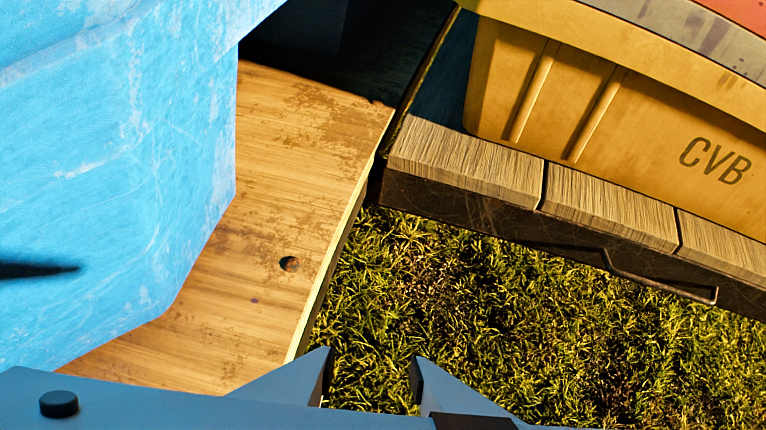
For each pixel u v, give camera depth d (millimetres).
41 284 191
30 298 189
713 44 376
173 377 286
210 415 61
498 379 1054
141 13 149
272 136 422
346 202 411
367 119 476
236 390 111
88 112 153
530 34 401
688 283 588
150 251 243
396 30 591
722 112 448
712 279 579
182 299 314
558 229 533
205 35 212
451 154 487
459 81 565
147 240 235
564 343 1162
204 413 61
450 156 485
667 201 563
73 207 179
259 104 438
